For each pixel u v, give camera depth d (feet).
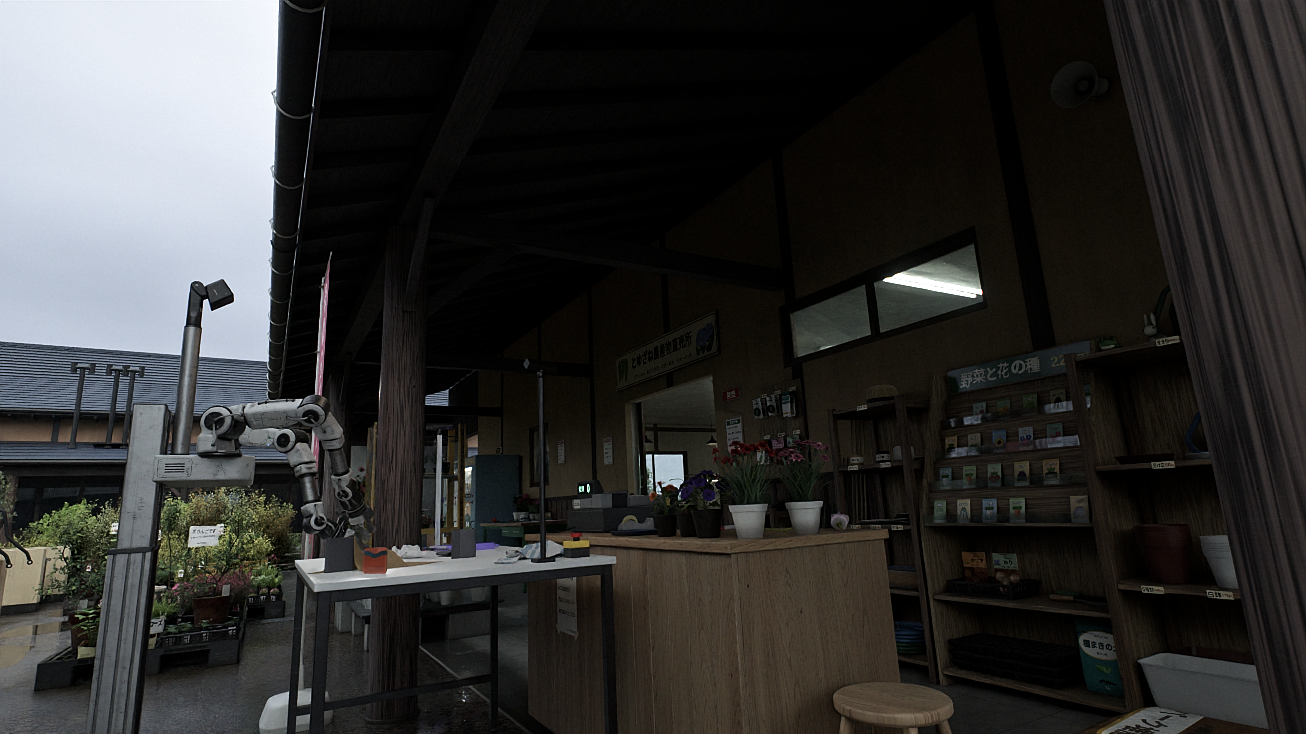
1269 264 1.264
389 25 7.742
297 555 42.649
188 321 7.413
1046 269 11.109
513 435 34.903
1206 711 7.753
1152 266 9.757
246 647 17.157
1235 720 7.523
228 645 15.223
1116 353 8.787
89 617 14.761
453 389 47.256
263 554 30.138
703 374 19.798
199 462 6.683
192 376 7.314
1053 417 10.348
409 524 11.044
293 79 7.339
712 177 18.090
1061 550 10.544
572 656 8.821
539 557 7.327
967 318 12.324
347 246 14.188
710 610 6.208
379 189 11.899
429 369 35.269
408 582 6.022
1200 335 1.414
